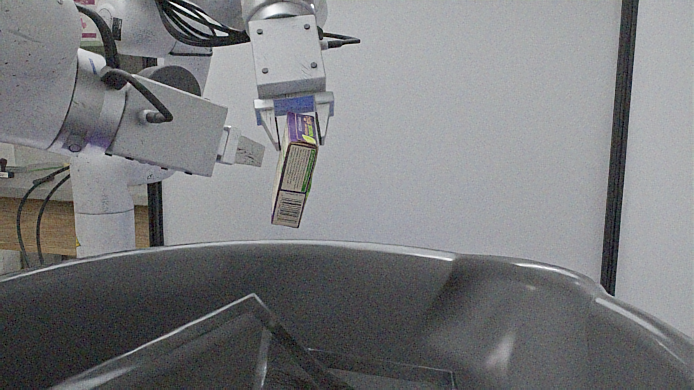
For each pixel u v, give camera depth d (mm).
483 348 350
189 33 753
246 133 1073
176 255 374
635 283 751
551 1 897
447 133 969
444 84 960
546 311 333
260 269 390
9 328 303
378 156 1008
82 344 336
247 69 1055
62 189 1708
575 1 888
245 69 1056
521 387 324
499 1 918
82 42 2100
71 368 330
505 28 921
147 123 427
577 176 921
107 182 825
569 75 904
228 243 390
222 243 390
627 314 268
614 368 266
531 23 910
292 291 392
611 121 896
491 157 955
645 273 693
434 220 996
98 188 822
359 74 998
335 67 1008
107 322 348
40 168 2171
